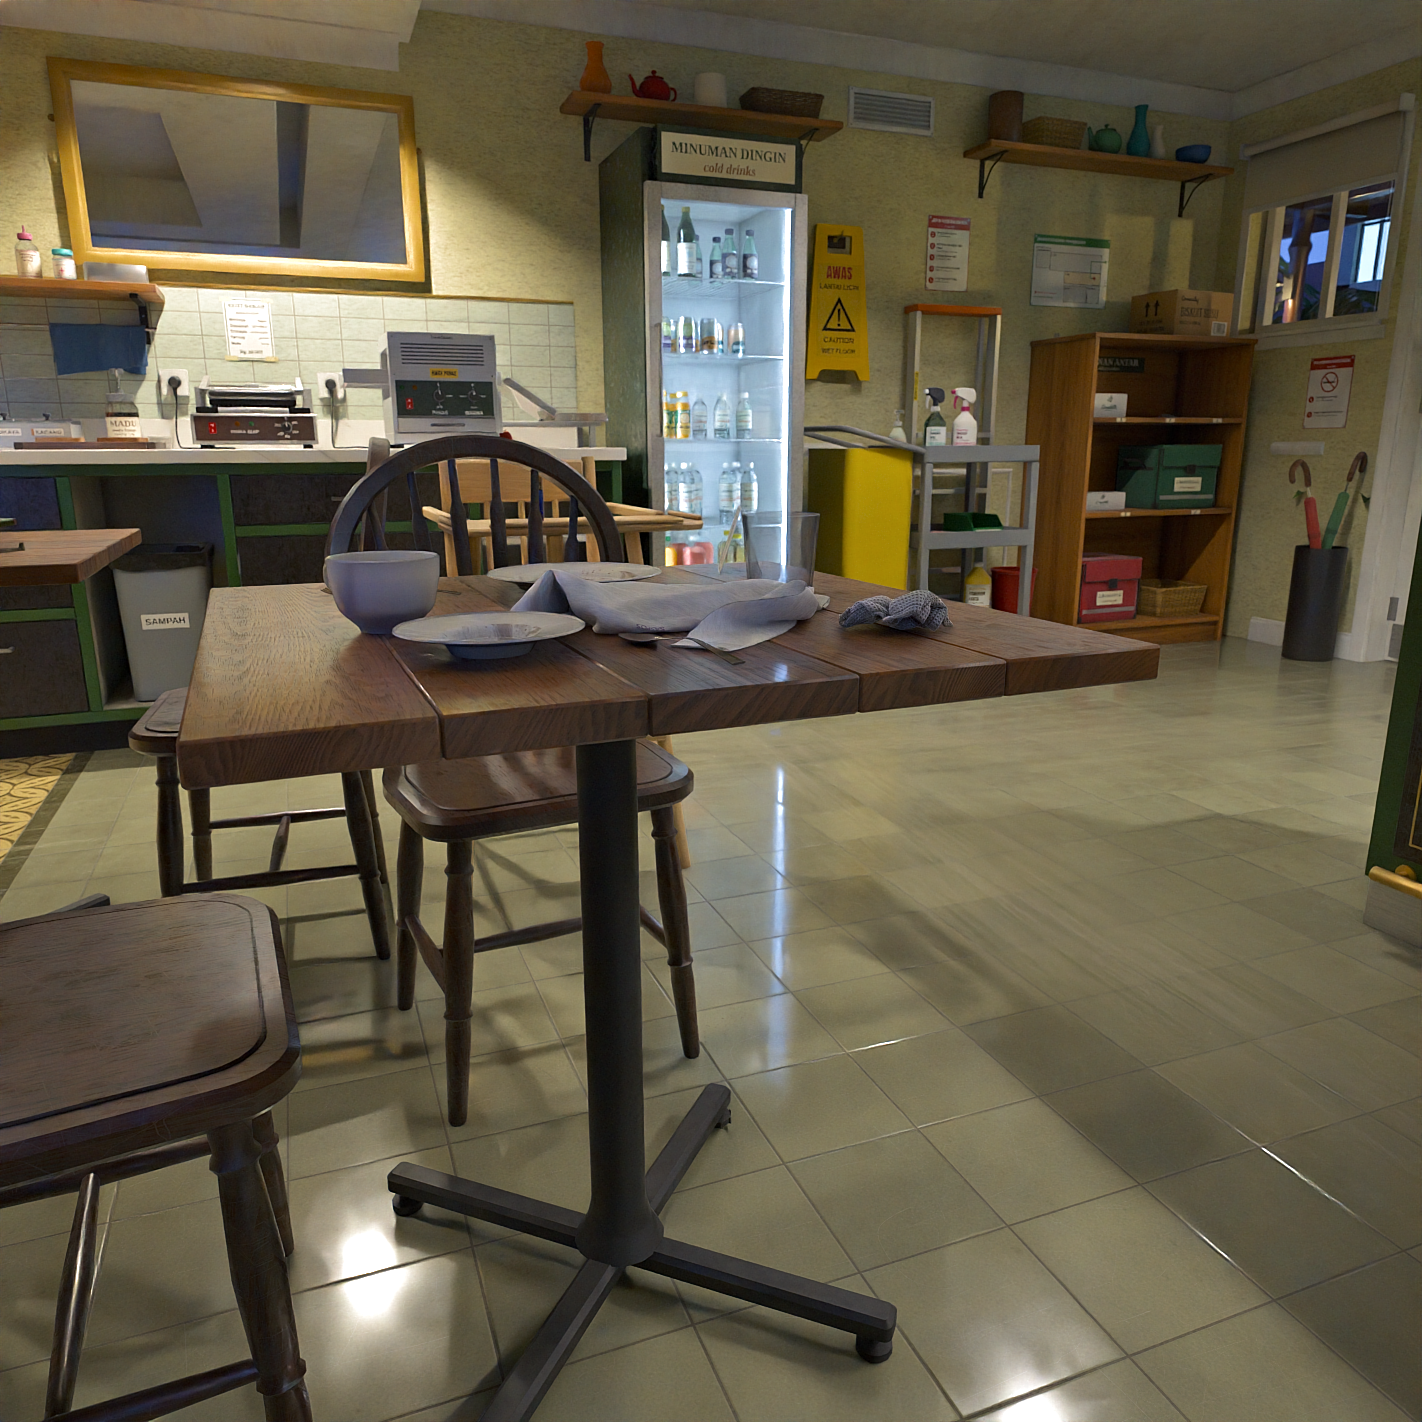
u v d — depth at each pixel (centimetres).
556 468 171.7
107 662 338.9
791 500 389.0
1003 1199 130.6
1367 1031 167.8
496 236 387.0
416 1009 175.2
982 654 79.8
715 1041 165.5
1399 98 411.2
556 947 196.8
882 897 218.2
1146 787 287.8
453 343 341.4
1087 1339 110.1
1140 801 276.5
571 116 387.1
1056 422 466.9
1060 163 455.2
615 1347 109.3
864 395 454.4
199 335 359.9
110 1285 117.6
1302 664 448.3
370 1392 104.2
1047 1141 141.5
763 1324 112.1
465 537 166.4
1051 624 93.1
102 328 343.6
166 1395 83.4
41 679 311.7
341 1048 163.9
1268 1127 144.2
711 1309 114.1
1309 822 260.7
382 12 337.6
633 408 379.1
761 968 188.6
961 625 92.7
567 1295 109.4
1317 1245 123.0
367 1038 166.7
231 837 253.0
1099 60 438.4
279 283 365.3
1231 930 202.8
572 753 161.1
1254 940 198.7
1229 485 487.6
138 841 250.6
